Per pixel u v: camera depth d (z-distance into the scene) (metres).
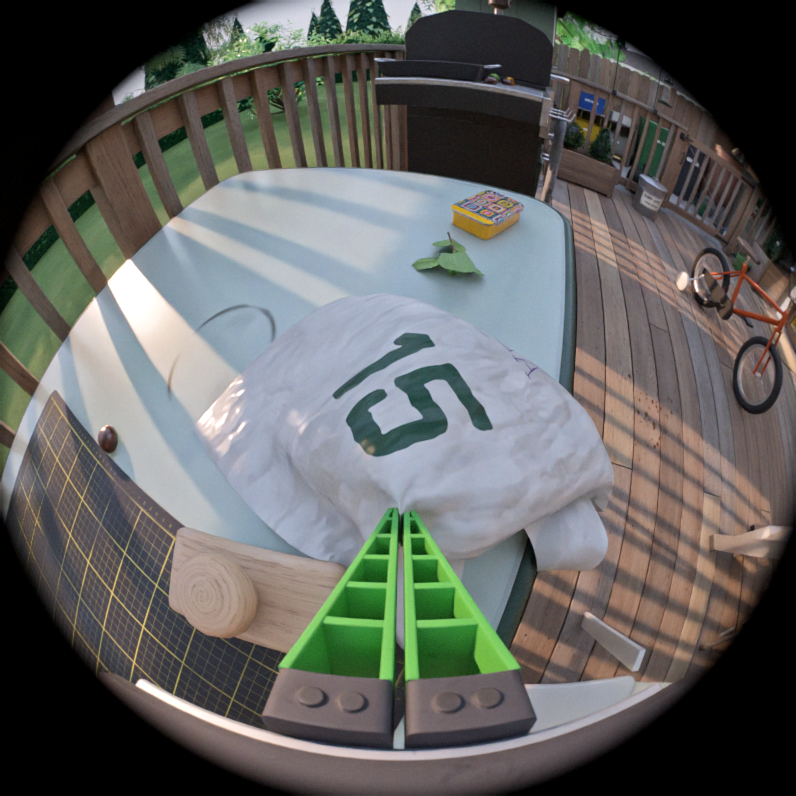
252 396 0.256
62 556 0.169
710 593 0.611
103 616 0.148
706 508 0.794
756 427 0.931
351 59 0.763
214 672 0.145
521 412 0.183
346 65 0.742
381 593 0.069
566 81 0.593
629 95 2.002
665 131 1.852
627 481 0.898
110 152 0.285
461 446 0.149
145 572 0.182
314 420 0.191
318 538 0.200
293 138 0.772
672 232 1.850
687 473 0.881
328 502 0.198
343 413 0.175
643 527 0.809
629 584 0.718
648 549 0.767
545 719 0.285
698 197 2.381
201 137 0.475
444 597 0.069
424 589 0.069
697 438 0.948
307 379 0.237
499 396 0.185
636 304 1.329
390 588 0.069
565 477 0.171
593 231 1.671
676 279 1.481
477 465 0.145
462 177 1.030
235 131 0.554
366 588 0.069
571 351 0.289
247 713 0.129
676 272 1.524
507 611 0.180
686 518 0.793
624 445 0.965
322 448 0.170
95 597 0.157
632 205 2.000
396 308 0.237
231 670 0.149
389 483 0.128
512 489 0.144
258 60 0.430
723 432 0.945
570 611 0.707
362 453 0.146
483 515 0.132
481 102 0.532
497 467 0.149
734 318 1.341
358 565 0.080
